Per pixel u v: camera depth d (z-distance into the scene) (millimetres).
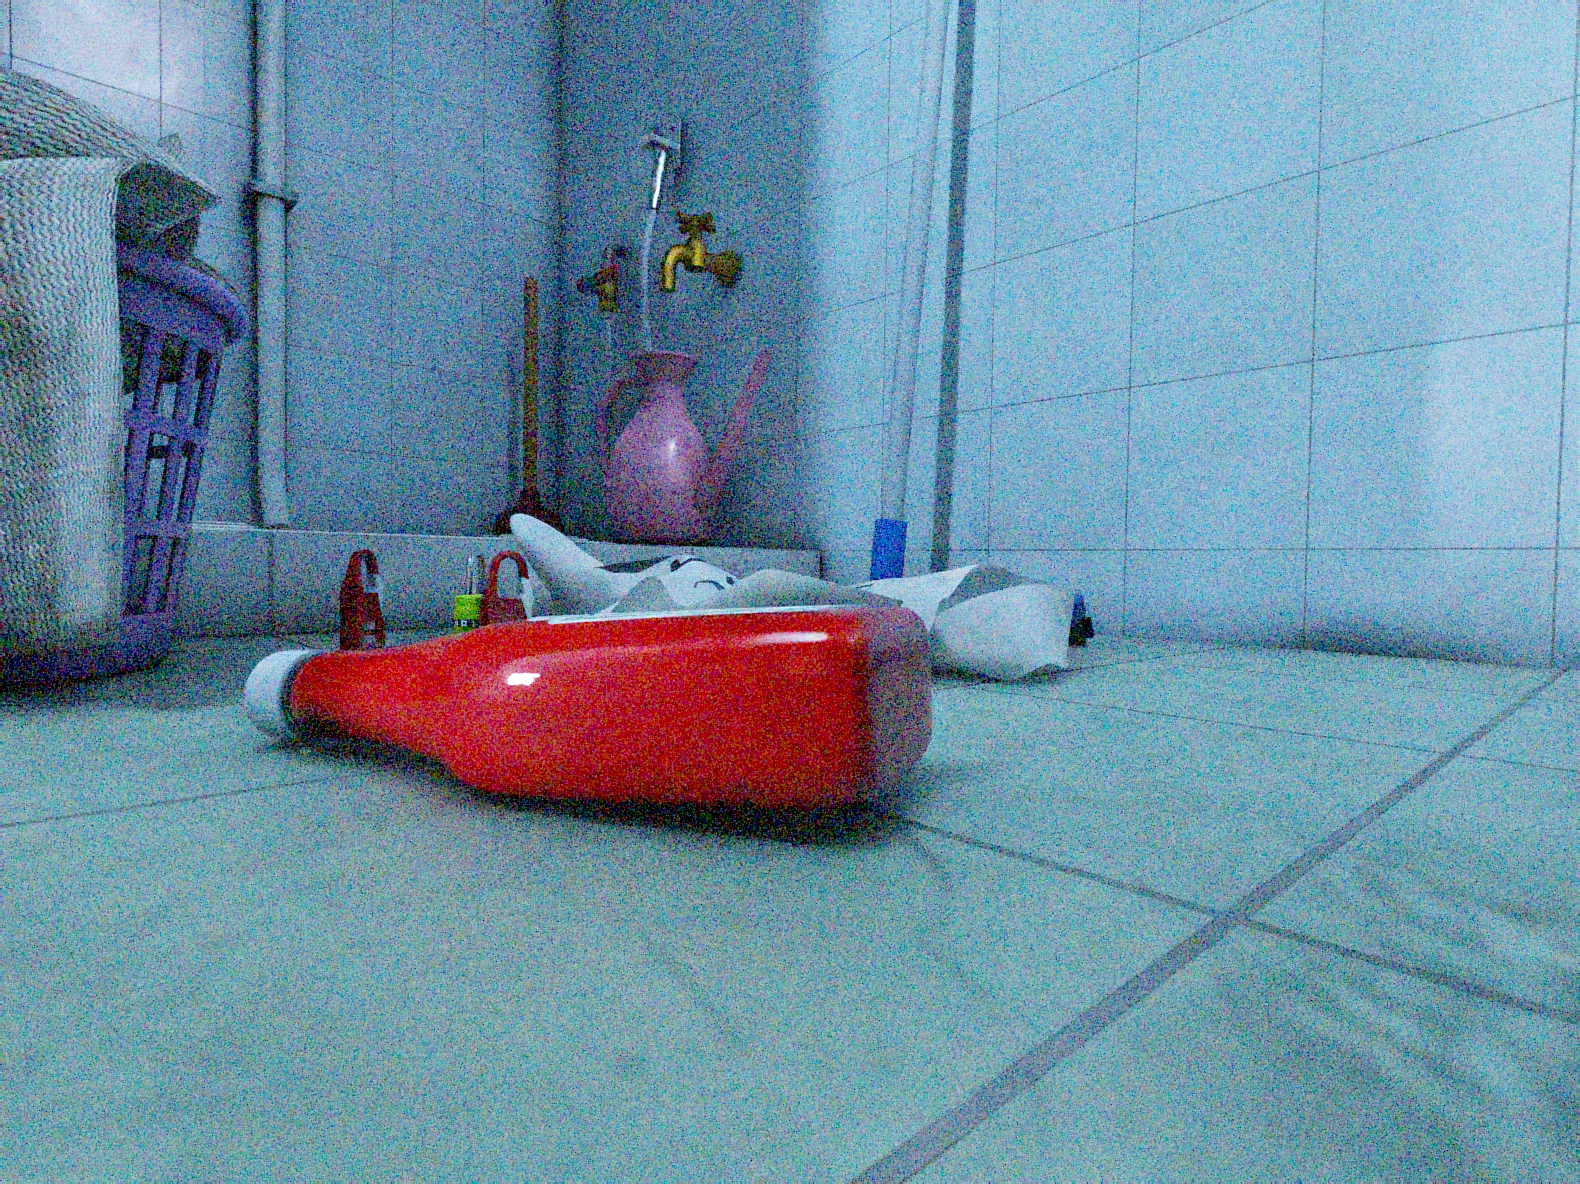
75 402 313
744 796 179
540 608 806
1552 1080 101
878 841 184
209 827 186
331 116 1301
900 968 126
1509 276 586
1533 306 577
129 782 222
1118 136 789
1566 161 565
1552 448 571
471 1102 93
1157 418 764
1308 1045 107
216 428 1212
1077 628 665
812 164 1082
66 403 316
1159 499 763
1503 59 588
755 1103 94
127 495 402
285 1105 92
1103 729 319
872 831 191
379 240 1354
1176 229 751
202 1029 107
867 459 1017
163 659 488
